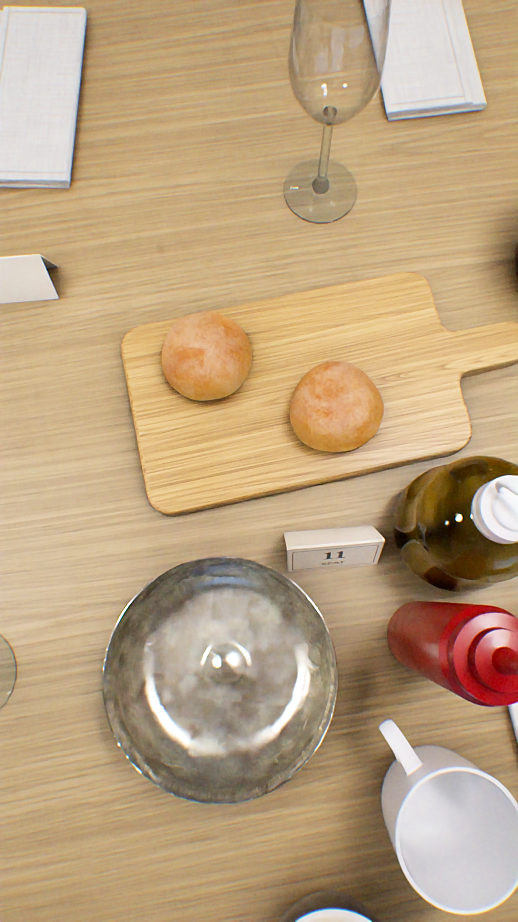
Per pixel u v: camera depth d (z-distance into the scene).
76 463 0.511
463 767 0.376
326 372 0.467
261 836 0.452
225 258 0.551
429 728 0.467
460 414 0.501
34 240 0.555
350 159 0.572
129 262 0.550
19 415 0.520
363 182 0.567
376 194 0.564
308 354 0.512
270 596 0.484
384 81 0.576
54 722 0.469
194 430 0.499
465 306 0.541
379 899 0.443
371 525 0.499
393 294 0.524
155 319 0.539
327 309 0.521
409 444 0.496
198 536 0.498
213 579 0.485
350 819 0.454
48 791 0.458
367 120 0.581
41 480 0.508
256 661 0.477
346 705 0.471
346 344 0.514
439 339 0.515
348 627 0.483
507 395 0.523
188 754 0.457
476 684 0.314
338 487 0.507
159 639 0.480
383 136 0.577
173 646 0.479
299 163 0.571
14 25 0.591
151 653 0.477
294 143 0.576
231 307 0.522
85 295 0.543
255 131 0.579
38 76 0.578
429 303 0.522
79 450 0.514
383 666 0.477
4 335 0.536
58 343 0.534
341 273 0.548
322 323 0.518
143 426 0.499
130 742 0.427
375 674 0.476
